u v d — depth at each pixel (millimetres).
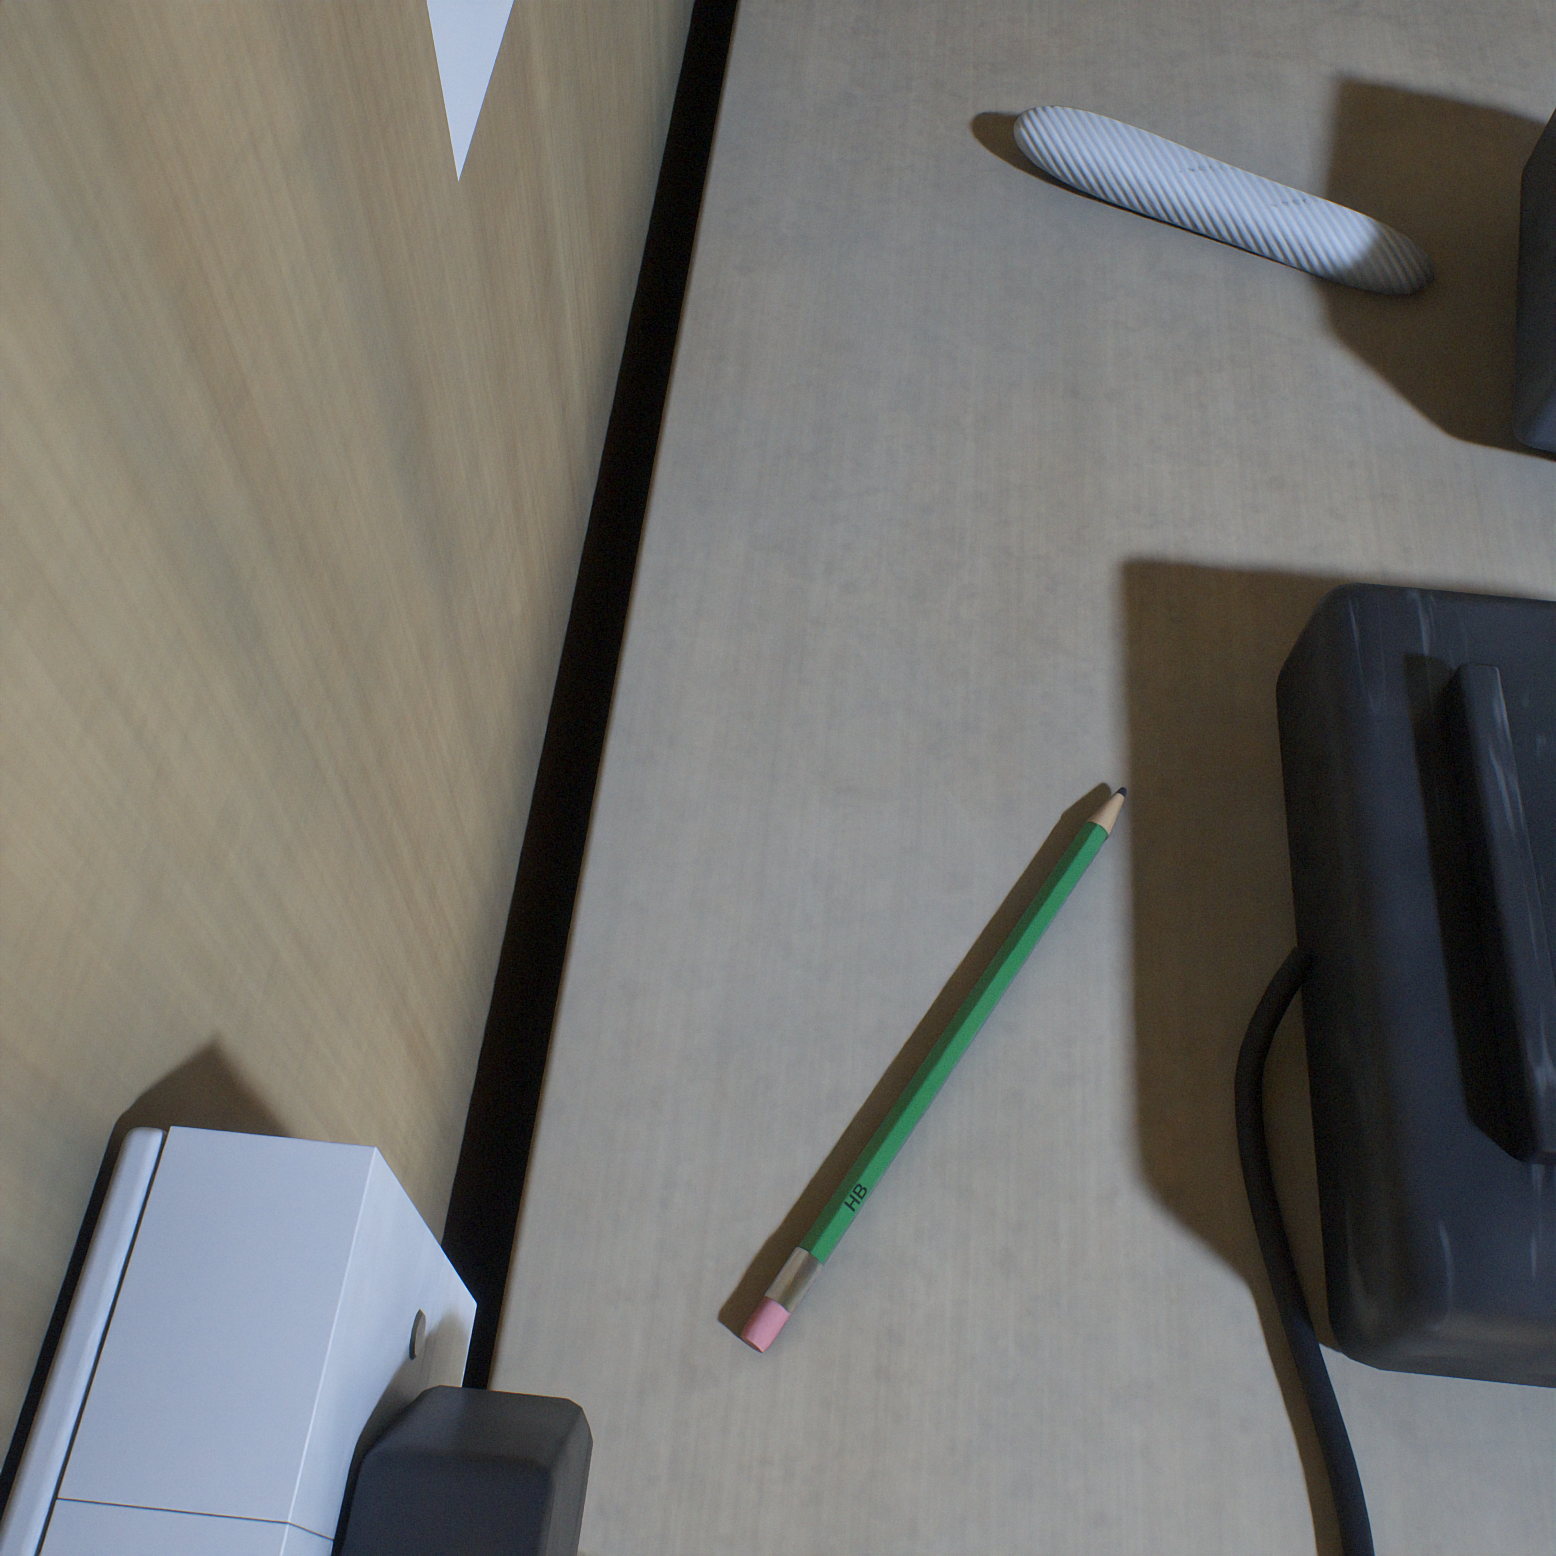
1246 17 604
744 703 431
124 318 165
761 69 577
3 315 142
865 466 478
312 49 212
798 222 534
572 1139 366
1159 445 486
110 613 169
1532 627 389
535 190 364
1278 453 486
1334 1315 339
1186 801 420
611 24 444
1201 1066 381
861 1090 375
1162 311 518
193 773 195
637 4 487
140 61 163
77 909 168
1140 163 526
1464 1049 330
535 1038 484
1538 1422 341
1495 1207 312
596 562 514
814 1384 340
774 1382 340
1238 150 562
